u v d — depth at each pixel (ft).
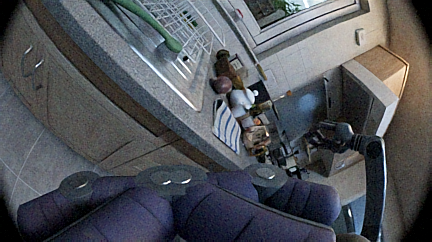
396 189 1.967
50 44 0.516
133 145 1.354
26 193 0.666
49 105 0.999
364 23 1.527
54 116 1.139
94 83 0.842
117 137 1.318
